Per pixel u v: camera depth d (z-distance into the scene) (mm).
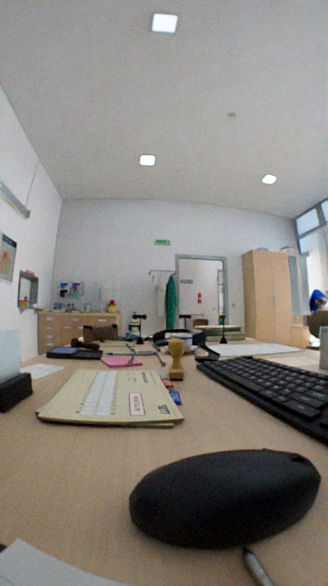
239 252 4412
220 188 3788
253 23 610
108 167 3158
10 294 2408
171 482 72
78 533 54
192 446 150
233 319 4252
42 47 808
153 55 1163
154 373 373
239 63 1162
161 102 1848
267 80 1300
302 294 4030
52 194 3484
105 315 3395
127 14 629
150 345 823
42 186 3001
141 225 4222
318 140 1999
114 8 538
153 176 3483
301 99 1413
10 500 62
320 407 159
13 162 1986
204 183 3659
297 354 512
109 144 2590
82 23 651
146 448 148
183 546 51
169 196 4191
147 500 67
